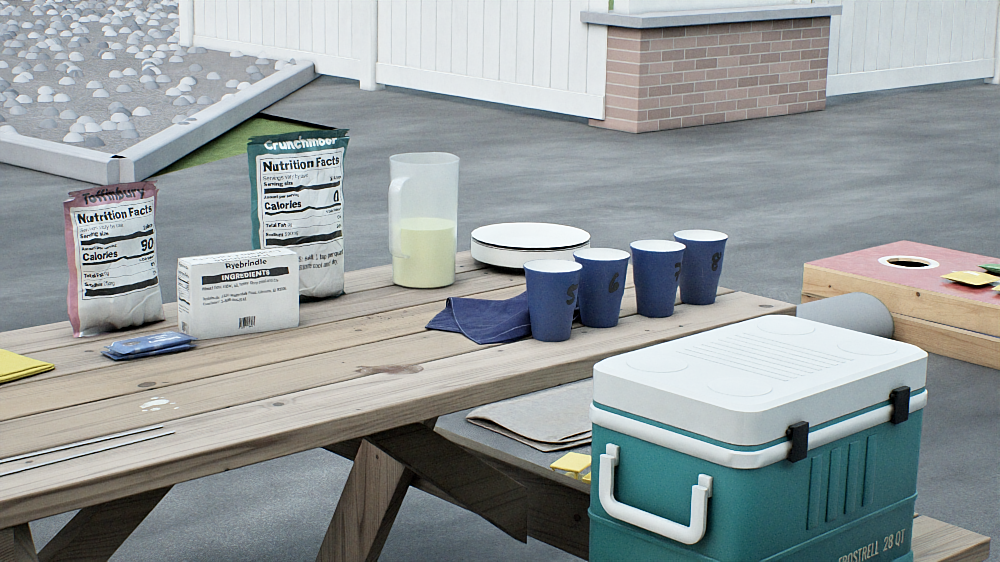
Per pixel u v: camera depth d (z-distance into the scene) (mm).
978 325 5353
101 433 2268
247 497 4105
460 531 3921
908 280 5594
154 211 2795
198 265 2692
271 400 2423
